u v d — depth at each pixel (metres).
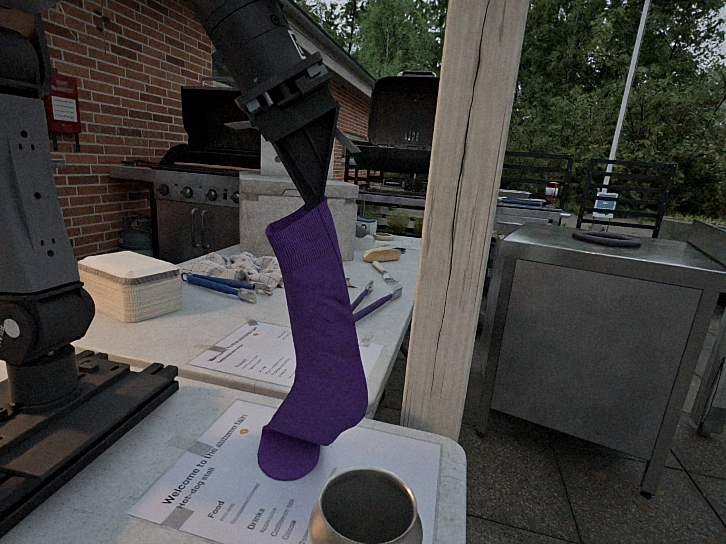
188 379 0.648
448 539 0.404
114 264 0.860
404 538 0.218
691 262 1.352
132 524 0.395
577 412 1.521
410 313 1.030
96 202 2.813
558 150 14.912
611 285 1.387
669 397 1.370
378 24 15.032
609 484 1.523
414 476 0.481
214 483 0.449
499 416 1.891
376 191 2.751
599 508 1.409
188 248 2.865
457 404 0.629
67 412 0.475
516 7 0.488
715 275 1.247
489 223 0.554
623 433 1.460
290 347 0.779
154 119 3.218
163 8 3.155
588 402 1.496
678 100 12.008
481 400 1.694
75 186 2.648
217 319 0.885
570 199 13.886
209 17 0.310
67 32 2.459
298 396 0.454
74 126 2.529
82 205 2.715
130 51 2.915
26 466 0.395
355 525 0.279
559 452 1.678
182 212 2.808
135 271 0.830
